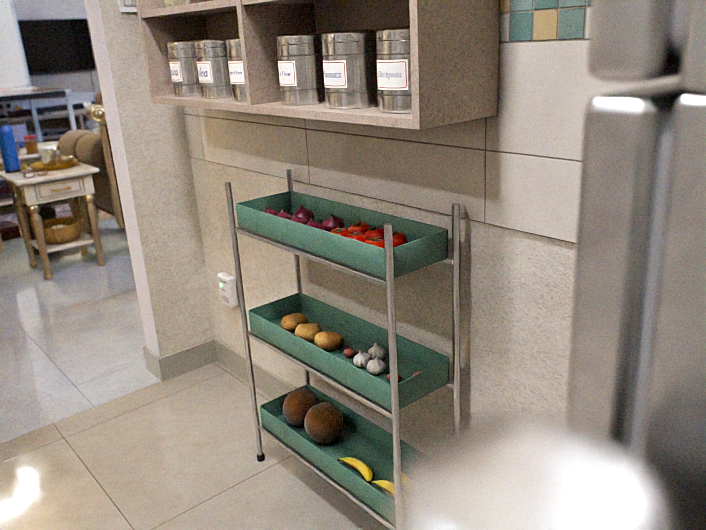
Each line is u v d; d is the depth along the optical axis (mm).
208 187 2270
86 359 2643
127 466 1957
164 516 1742
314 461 1706
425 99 1111
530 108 1186
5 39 6560
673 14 396
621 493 115
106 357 2649
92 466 1968
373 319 1727
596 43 426
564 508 112
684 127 396
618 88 1051
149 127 2198
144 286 2351
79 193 3579
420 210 1485
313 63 1414
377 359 1532
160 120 2217
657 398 456
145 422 2178
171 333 2422
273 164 1896
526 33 1154
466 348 1484
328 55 1304
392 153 1497
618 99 428
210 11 1679
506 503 114
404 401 1394
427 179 1432
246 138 1975
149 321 2406
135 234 2287
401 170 1488
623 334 466
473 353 1471
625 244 446
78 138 4005
